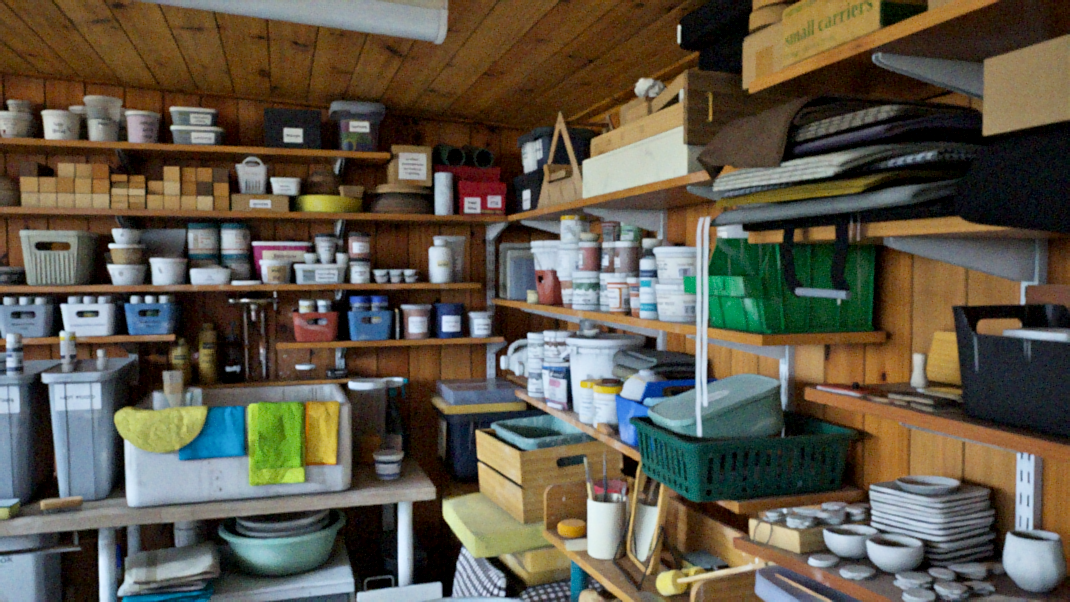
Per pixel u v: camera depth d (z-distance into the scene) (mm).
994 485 1191
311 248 2700
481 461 2475
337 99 2671
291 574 2369
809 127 1086
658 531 1633
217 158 2628
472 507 2318
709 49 1605
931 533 1125
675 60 2019
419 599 2391
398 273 2661
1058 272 1089
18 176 2518
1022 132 826
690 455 1351
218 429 2206
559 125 2304
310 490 2294
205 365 2613
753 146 1143
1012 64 810
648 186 1696
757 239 1276
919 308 1328
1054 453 821
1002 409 912
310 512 2569
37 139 2329
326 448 2288
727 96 1540
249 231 2650
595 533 1803
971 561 1146
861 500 1469
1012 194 787
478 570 2212
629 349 2157
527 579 2108
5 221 2512
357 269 2631
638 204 2029
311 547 2369
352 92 2556
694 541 1788
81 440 2203
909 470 1358
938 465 1293
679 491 1407
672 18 1705
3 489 2156
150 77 2484
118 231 2422
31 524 2060
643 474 1750
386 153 2630
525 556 2108
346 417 2320
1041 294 1075
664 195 1781
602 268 2315
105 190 2384
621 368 2081
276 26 1899
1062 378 837
